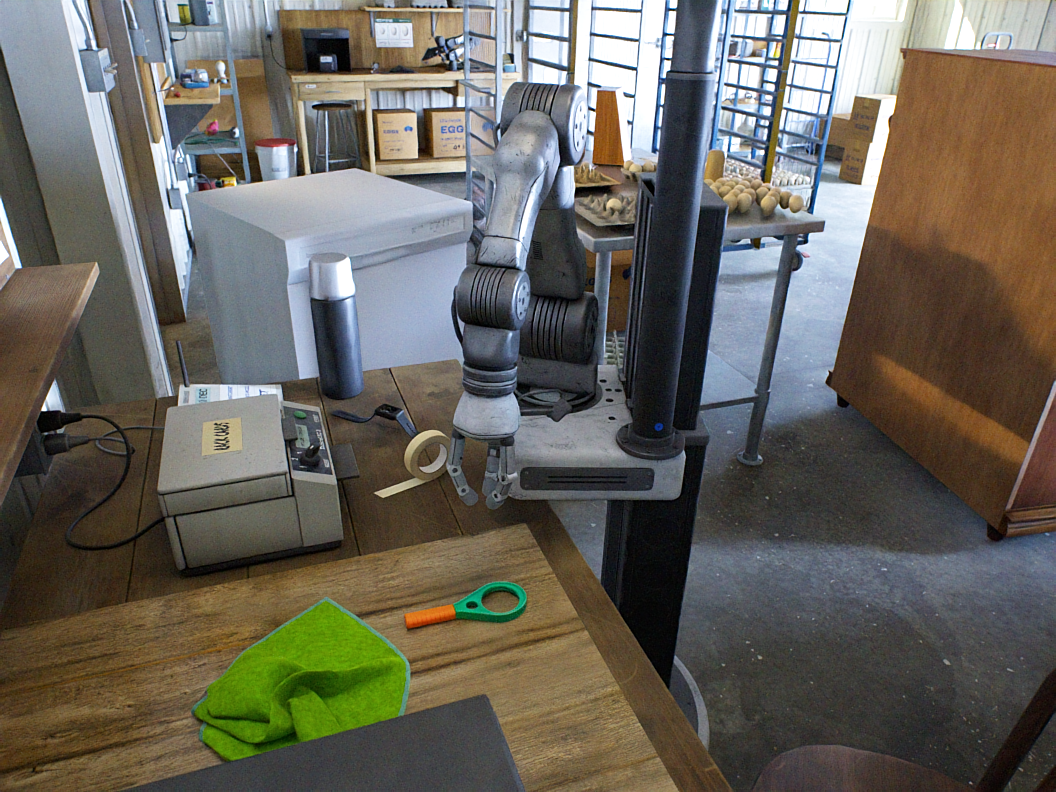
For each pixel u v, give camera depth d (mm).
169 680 836
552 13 6506
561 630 913
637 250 1071
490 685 838
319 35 5719
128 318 2330
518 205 795
